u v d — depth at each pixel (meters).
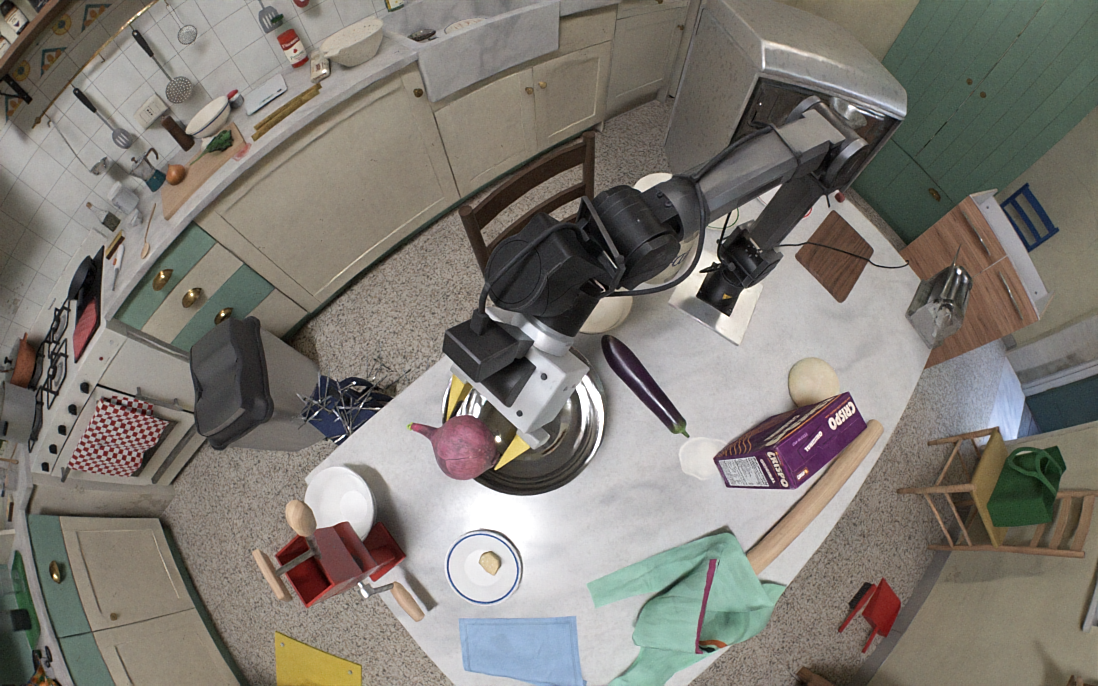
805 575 1.239
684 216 0.274
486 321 0.262
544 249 0.249
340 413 0.966
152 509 1.187
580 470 0.502
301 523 0.231
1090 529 0.418
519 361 0.324
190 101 0.708
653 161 1.794
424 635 0.529
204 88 0.715
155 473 1.143
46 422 0.541
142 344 0.796
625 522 0.584
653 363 0.657
